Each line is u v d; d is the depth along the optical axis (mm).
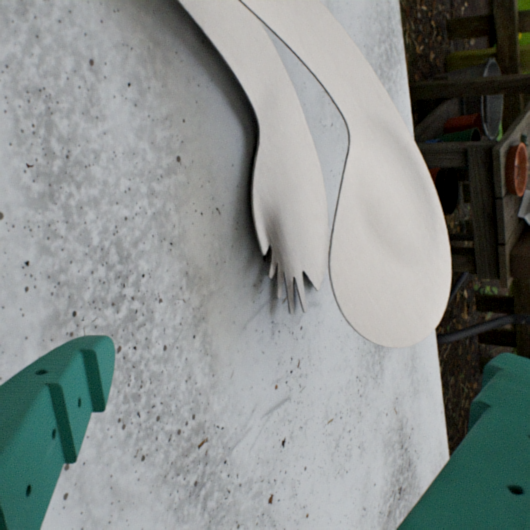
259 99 215
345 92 198
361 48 284
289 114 230
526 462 84
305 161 243
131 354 184
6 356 151
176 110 192
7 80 147
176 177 194
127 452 185
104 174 172
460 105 2332
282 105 226
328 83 193
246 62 207
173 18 189
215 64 206
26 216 154
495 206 1653
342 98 197
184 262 199
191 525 210
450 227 2750
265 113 220
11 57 148
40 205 156
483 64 2332
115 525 183
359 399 303
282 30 182
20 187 152
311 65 189
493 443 87
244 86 209
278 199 233
